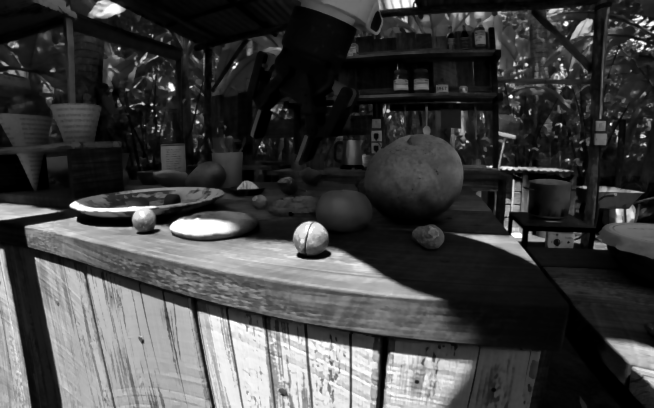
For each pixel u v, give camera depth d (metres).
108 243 0.246
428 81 2.147
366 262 0.212
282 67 0.345
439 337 0.155
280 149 5.562
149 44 2.318
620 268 0.441
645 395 0.224
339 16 0.304
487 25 4.291
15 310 0.349
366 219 0.284
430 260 0.211
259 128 0.395
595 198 2.004
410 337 0.161
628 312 0.315
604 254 0.509
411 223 0.321
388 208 0.307
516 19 13.565
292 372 0.196
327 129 0.342
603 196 2.781
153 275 0.224
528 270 0.179
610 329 0.285
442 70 2.223
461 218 0.340
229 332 0.210
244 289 0.194
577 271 0.443
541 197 1.797
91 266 0.259
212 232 0.261
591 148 1.988
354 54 2.292
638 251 0.352
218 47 7.066
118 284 0.251
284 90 0.360
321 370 0.188
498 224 0.305
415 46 2.265
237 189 0.560
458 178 0.294
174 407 0.251
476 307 0.147
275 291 0.186
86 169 0.427
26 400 0.370
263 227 0.315
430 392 0.165
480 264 0.197
